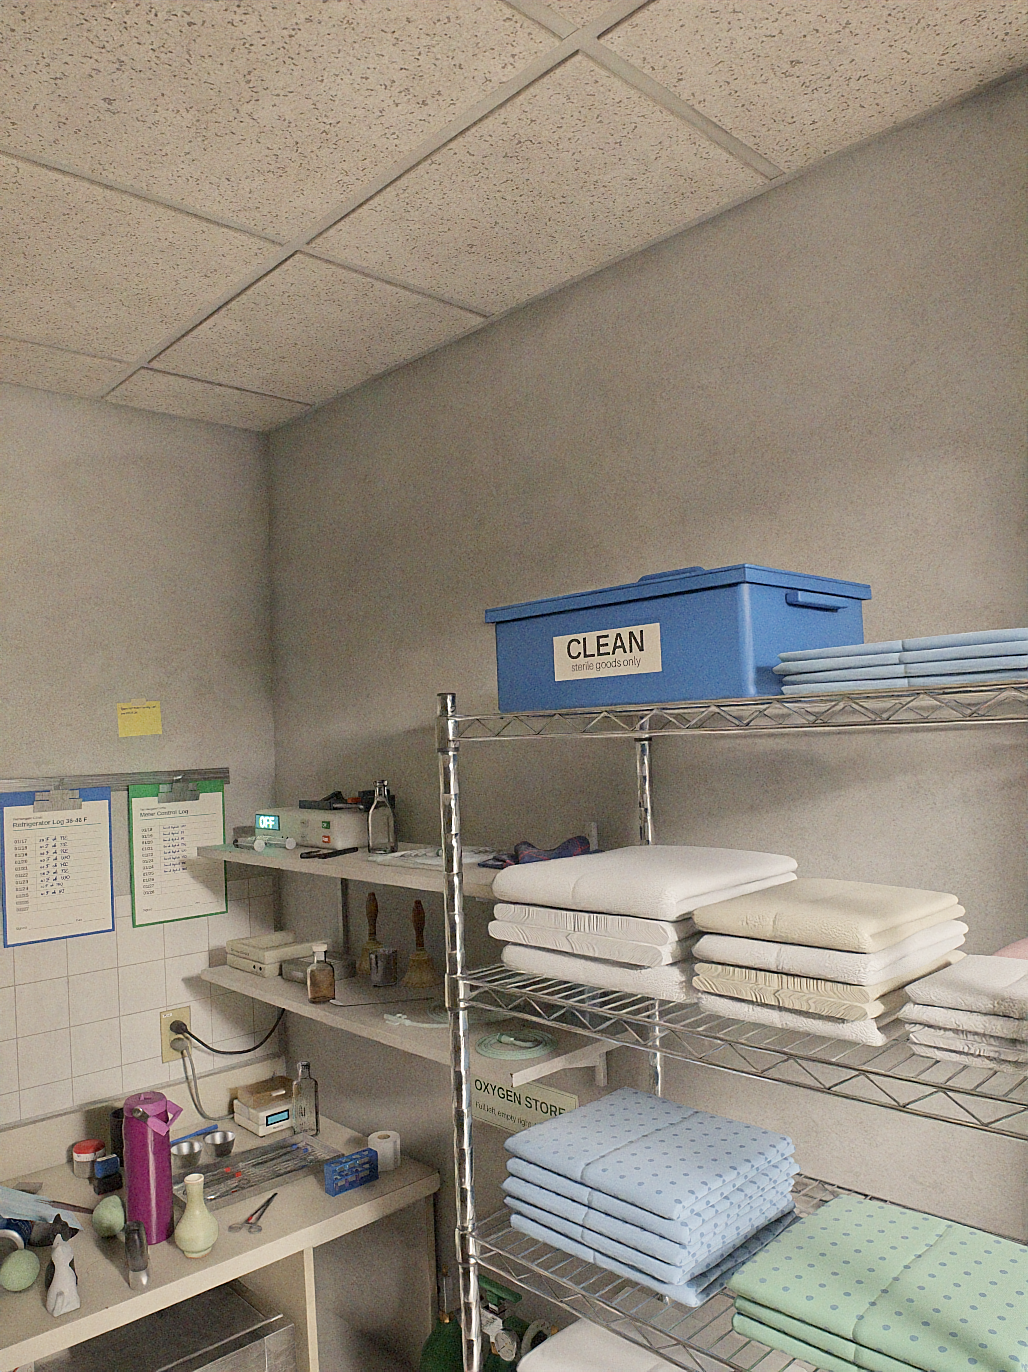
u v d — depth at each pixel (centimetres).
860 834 128.7
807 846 134.4
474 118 120.0
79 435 210.1
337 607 219.2
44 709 201.6
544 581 171.9
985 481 117.0
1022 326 113.6
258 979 192.5
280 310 171.7
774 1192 113.8
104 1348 160.5
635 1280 106.0
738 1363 116.8
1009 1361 78.6
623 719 158.6
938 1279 91.7
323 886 222.8
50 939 197.7
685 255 149.9
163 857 215.9
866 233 128.1
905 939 93.3
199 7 97.4
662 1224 102.9
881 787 126.6
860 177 128.6
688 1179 107.5
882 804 126.5
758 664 97.7
